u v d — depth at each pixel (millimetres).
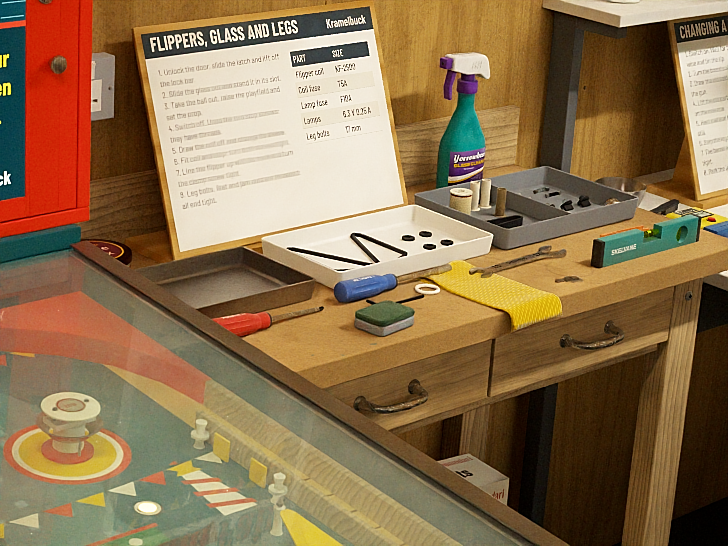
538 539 1722
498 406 3363
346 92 2785
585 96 3276
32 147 2165
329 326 2413
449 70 2919
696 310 2877
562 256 2728
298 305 2478
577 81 3155
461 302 2527
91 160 2597
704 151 3284
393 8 2902
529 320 2516
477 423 3259
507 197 2919
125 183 2626
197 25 2615
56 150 2189
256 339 2356
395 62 2939
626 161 3407
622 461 3675
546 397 3337
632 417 3655
